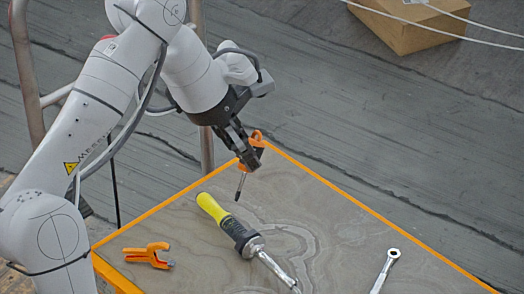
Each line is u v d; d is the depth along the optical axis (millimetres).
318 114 3089
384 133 3041
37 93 1870
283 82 3194
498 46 3394
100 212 2763
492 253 2716
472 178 2918
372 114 3102
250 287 1887
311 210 2037
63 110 1392
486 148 3015
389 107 3130
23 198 1347
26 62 1826
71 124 1383
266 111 3086
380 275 1914
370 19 3413
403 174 2914
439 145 3015
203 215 2013
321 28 3421
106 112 1384
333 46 3346
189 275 1901
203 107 1530
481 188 2889
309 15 3472
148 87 1451
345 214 2033
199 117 1546
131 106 3079
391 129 3056
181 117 3053
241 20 3424
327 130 3037
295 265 1931
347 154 2964
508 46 3126
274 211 2030
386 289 1899
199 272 1908
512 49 3386
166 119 3043
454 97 3183
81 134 1386
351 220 2022
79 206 2409
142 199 2805
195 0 2060
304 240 1978
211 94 1521
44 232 1312
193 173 2888
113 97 1385
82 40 3298
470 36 3427
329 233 1994
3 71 3171
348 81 3213
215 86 1520
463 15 3360
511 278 2656
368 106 3129
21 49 1811
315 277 1912
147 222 1993
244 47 3315
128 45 1392
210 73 1511
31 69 1839
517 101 3191
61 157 1394
